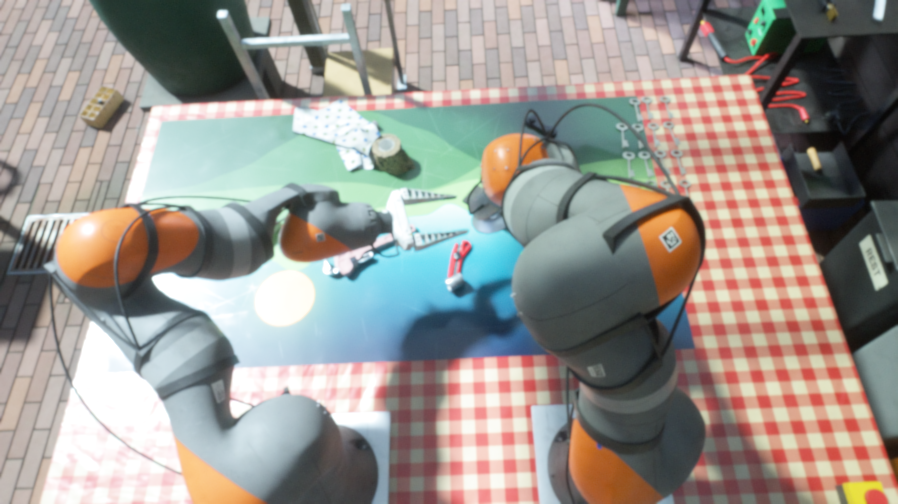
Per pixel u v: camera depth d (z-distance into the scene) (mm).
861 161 2454
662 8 3068
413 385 1369
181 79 2302
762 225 1529
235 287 1510
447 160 1672
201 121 1783
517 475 1266
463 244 1528
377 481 1255
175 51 2157
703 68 2858
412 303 1467
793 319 1404
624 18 3046
